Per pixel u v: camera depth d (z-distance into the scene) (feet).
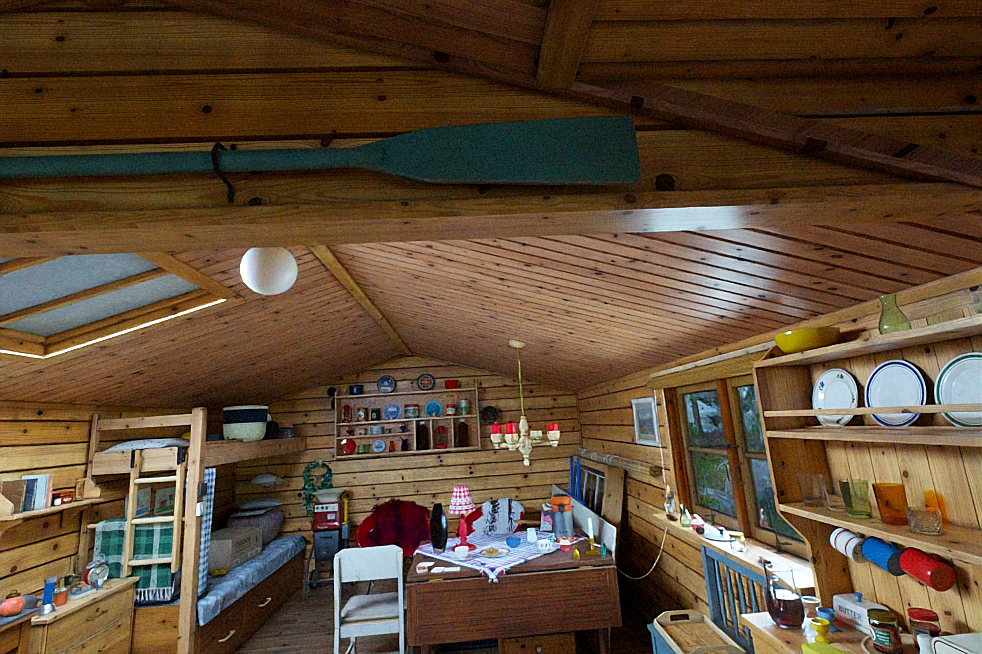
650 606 11.470
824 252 4.069
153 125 2.765
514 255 5.775
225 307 8.095
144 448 10.479
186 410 13.979
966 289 3.908
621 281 5.814
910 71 2.978
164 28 2.900
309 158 2.581
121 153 2.549
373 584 15.479
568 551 9.339
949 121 2.952
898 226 3.476
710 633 7.537
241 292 7.757
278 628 12.581
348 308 10.480
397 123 2.852
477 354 14.570
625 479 12.829
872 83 2.978
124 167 2.527
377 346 15.113
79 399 9.892
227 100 2.824
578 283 6.238
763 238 4.071
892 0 2.433
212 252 6.278
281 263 5.021
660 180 2.867
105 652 8.890
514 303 7.917
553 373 14.861
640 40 2.585
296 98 2.850
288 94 2.853
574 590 8.446
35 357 7.250
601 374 12.984
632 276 5.577
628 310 6.880
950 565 4.067
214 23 2.926
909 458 4.394
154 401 12.022
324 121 2.829
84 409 10.302
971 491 3.864
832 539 5.001
